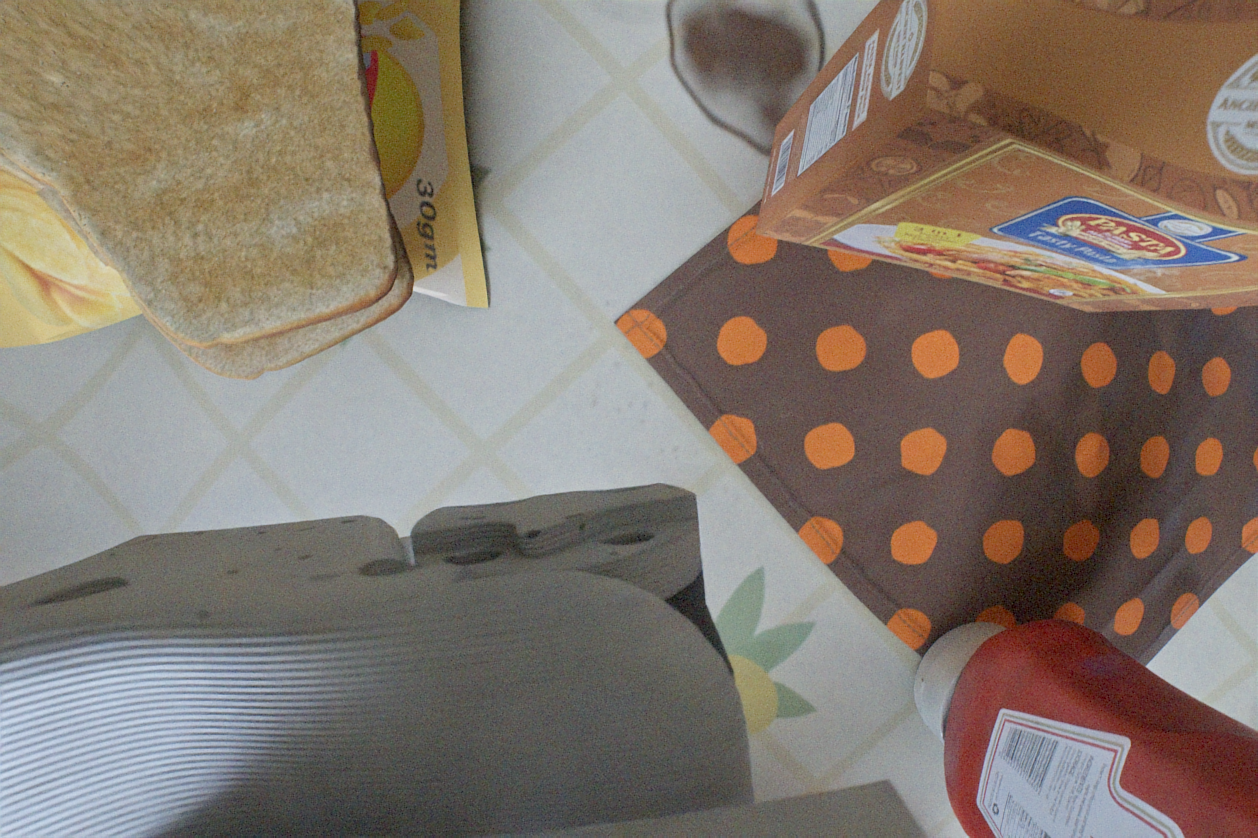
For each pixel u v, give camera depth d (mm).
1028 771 178
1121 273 176
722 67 227
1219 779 127
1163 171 111
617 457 240
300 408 229
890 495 248
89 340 218
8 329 187
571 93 225
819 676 255
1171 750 135
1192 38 109
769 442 242
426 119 213
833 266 237
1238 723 150
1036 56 107
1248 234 119
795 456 244
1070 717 167
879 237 205
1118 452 255
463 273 225
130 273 146
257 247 162
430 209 217
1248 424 260
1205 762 131
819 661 254
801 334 239
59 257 174
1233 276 146
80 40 142
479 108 223
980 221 165
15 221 173
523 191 227
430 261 218
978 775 203
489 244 228
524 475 238
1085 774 154
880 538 250
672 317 235
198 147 152
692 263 233
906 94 116
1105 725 153
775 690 254
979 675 212
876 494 248
